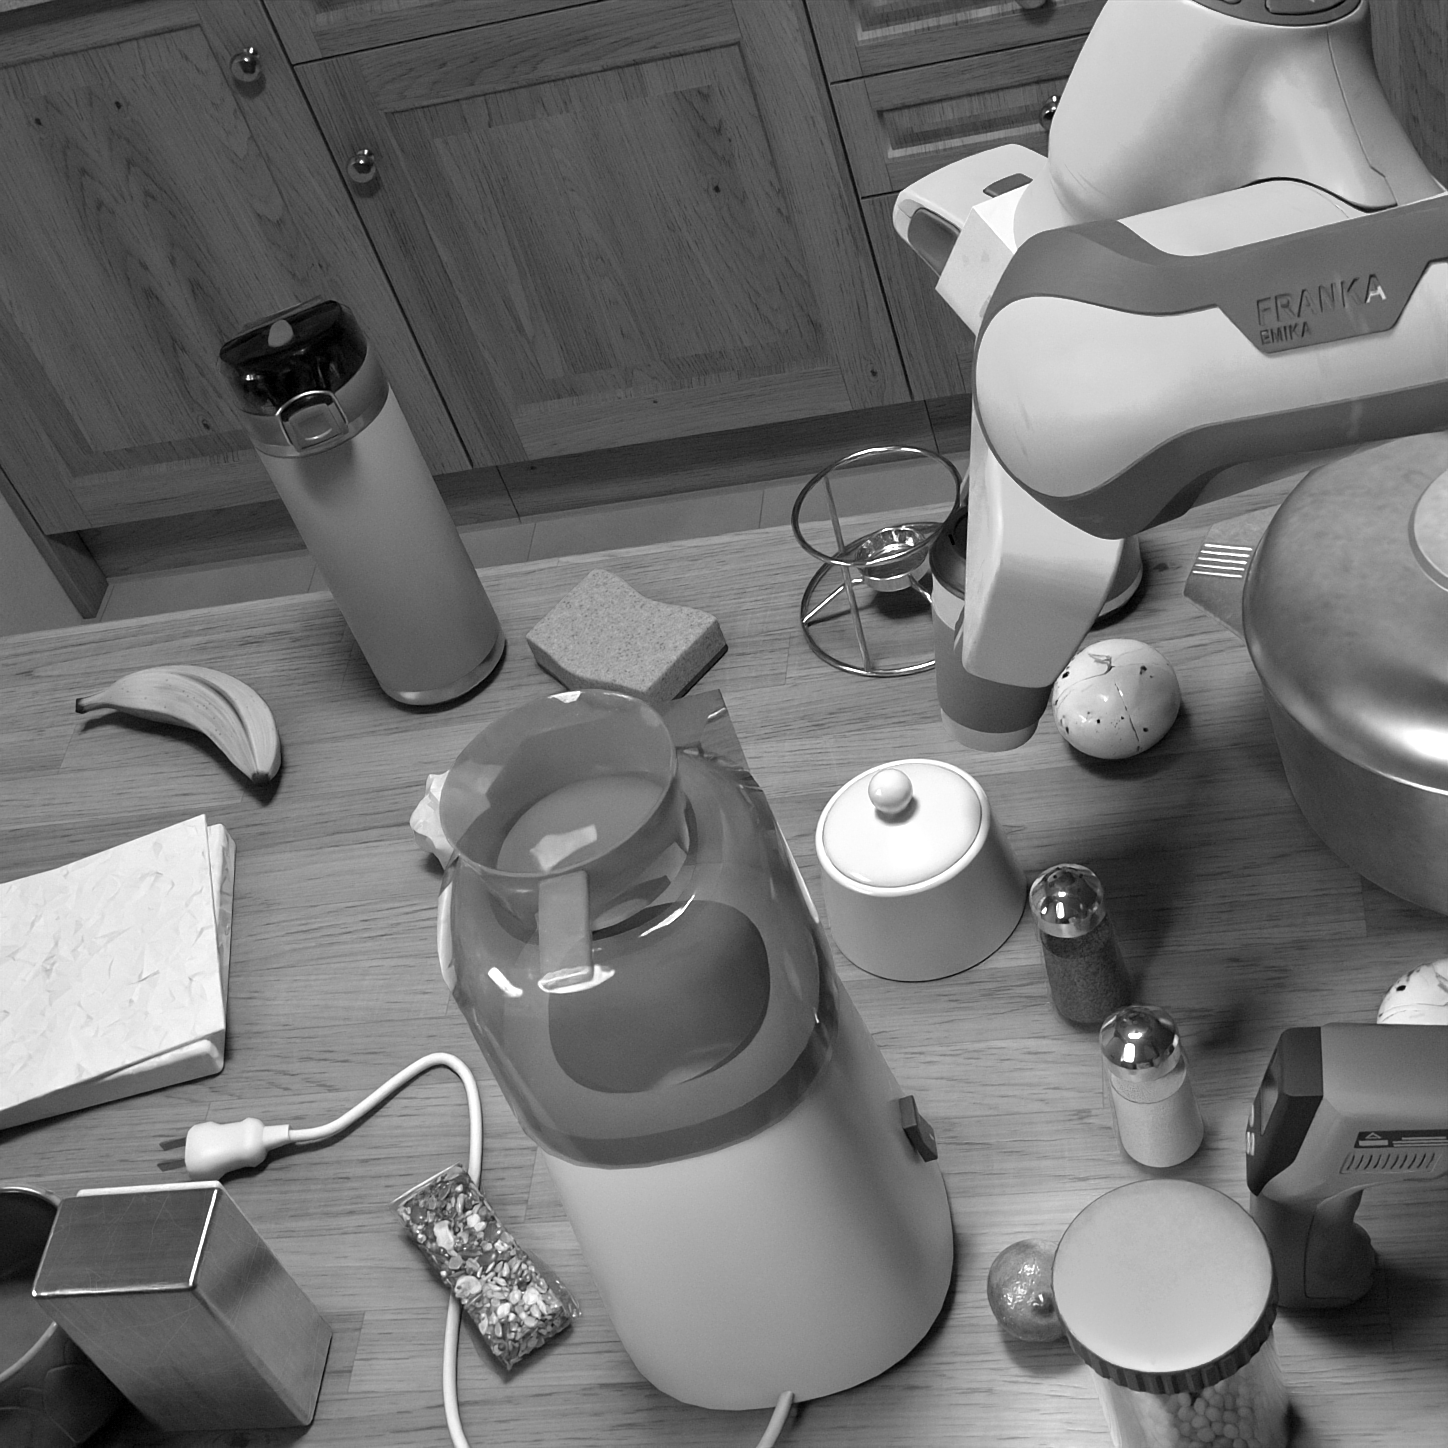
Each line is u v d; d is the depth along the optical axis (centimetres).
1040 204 83.9
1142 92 76.8
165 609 308.6
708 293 262.0
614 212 255.2
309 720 138.8
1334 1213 89.5
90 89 250.5
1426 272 61.0
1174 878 112.8
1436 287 60.8
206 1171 115.3
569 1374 103.4
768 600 134.7
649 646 130.7
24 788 141.9
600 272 261.4
